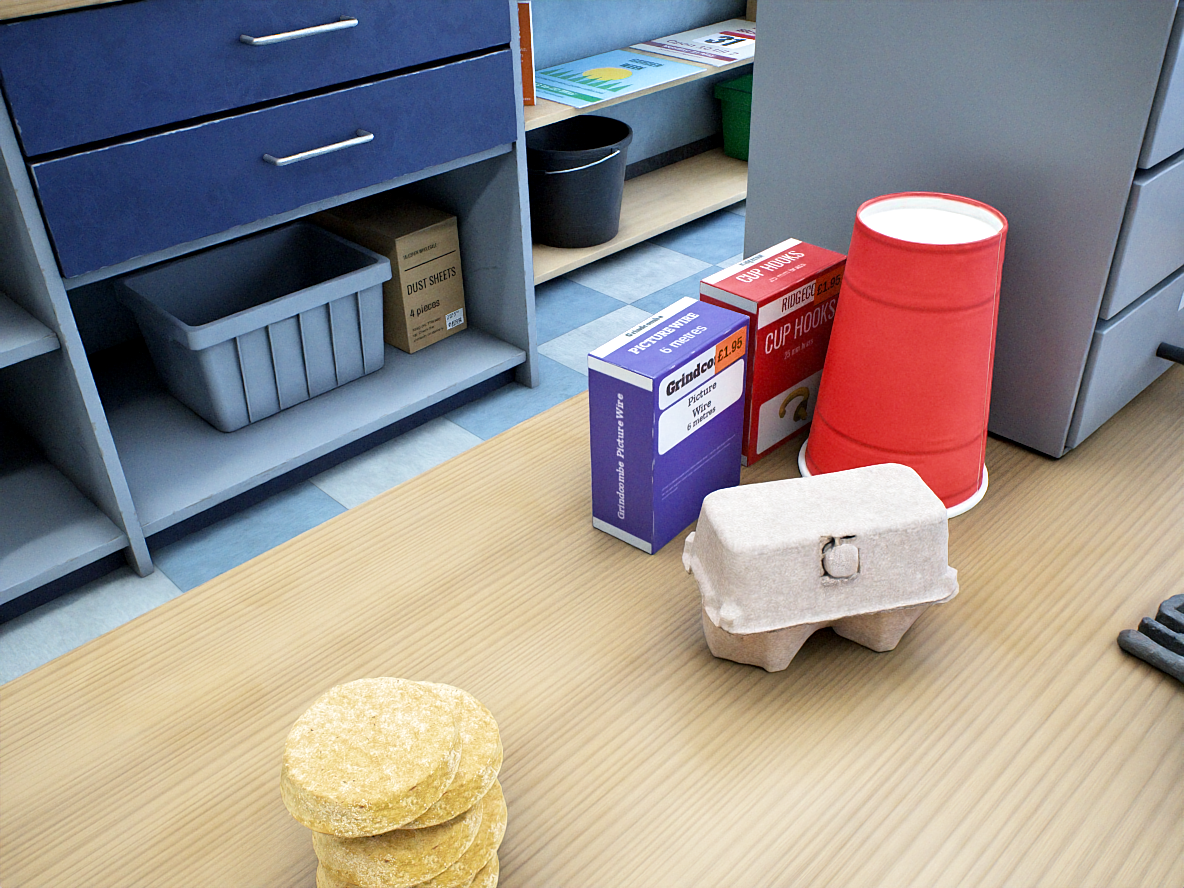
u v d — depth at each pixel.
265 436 1.897
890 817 0.363
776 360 0.517
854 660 0.424
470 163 1.863
